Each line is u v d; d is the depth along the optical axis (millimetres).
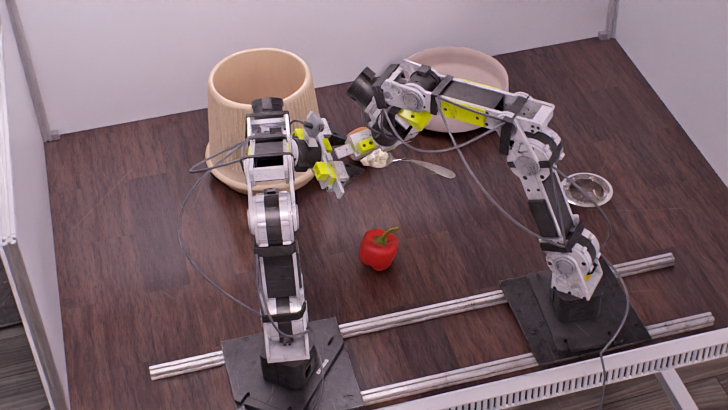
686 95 2746
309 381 2222
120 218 2630
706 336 2323
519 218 2587
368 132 2333
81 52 2731
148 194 2686
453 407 2222
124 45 2748
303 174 2645
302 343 2191
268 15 2795
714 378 3349
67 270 2514
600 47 3054
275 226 1978
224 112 2543
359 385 2257
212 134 2629
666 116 2834
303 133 2380
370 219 2600
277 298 2137
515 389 2241
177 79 2844
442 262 2494
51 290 2329
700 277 2438
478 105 2112
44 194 2591
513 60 3024
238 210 2636
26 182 2267
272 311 2124
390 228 2577
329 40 2884
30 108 2673
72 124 2849
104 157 2789
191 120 2883
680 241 2518
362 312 2397
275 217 1976
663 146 2752
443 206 2624
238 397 2199
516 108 2096
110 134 2853
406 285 2448
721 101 2588
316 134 2293
